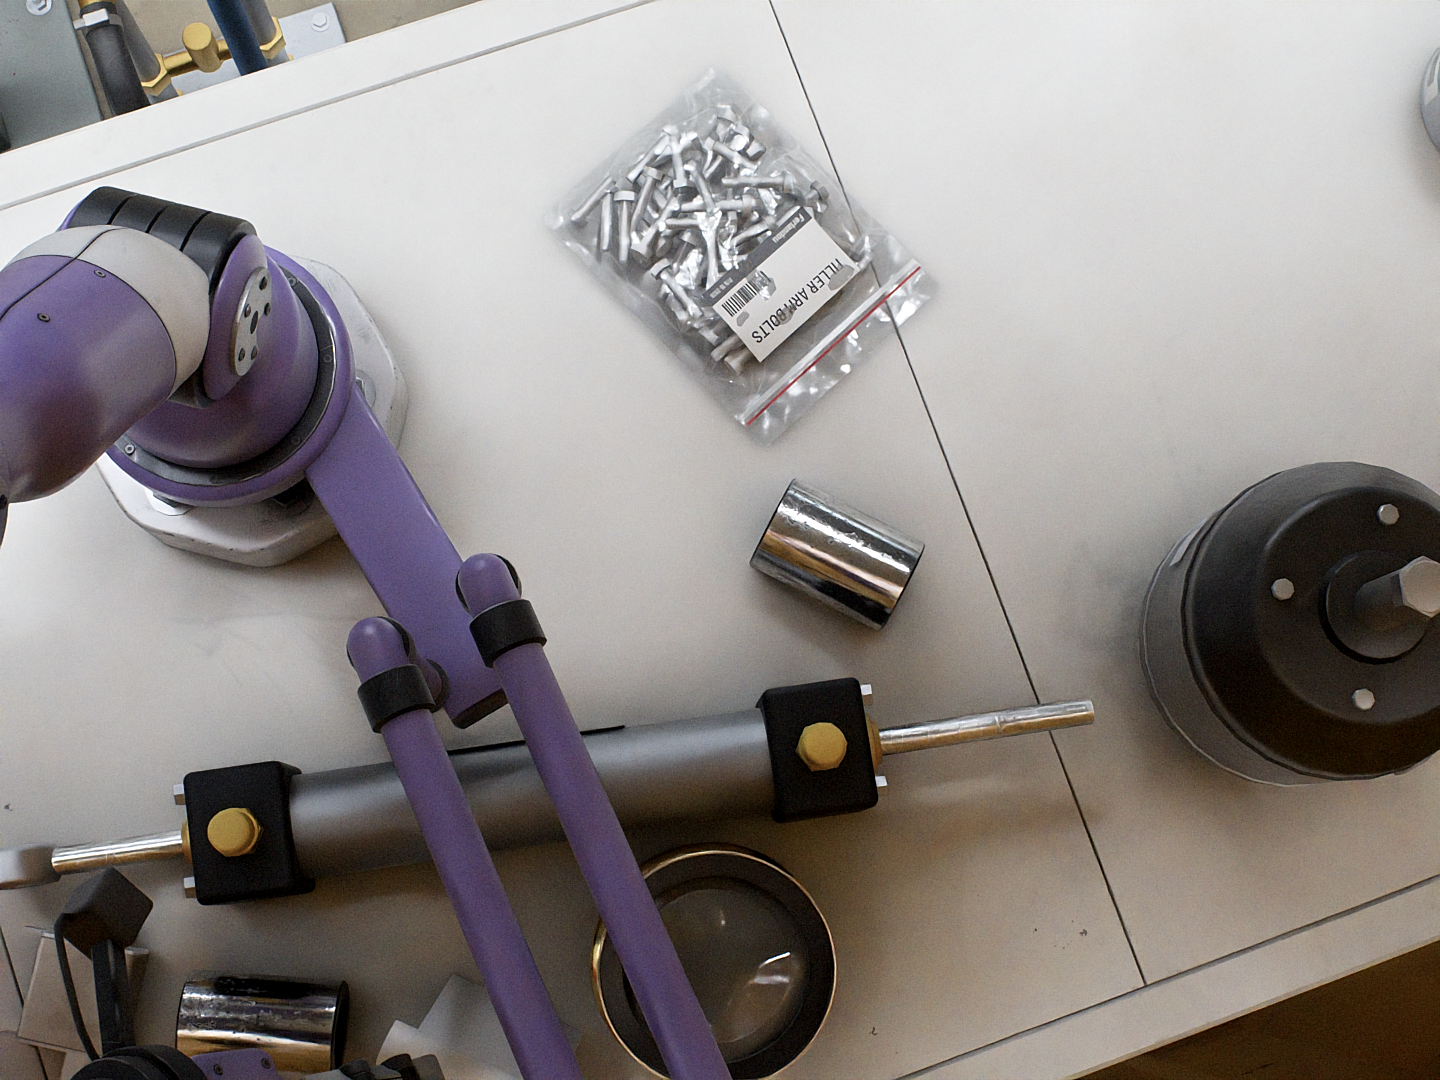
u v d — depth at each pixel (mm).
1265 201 1050
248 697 988
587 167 1038
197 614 993
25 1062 955
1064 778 997
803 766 933
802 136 1046
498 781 934
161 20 2020
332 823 927
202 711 986
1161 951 985
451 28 1048
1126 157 1051
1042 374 1030
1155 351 1035
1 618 989
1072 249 1042
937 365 1029
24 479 643
